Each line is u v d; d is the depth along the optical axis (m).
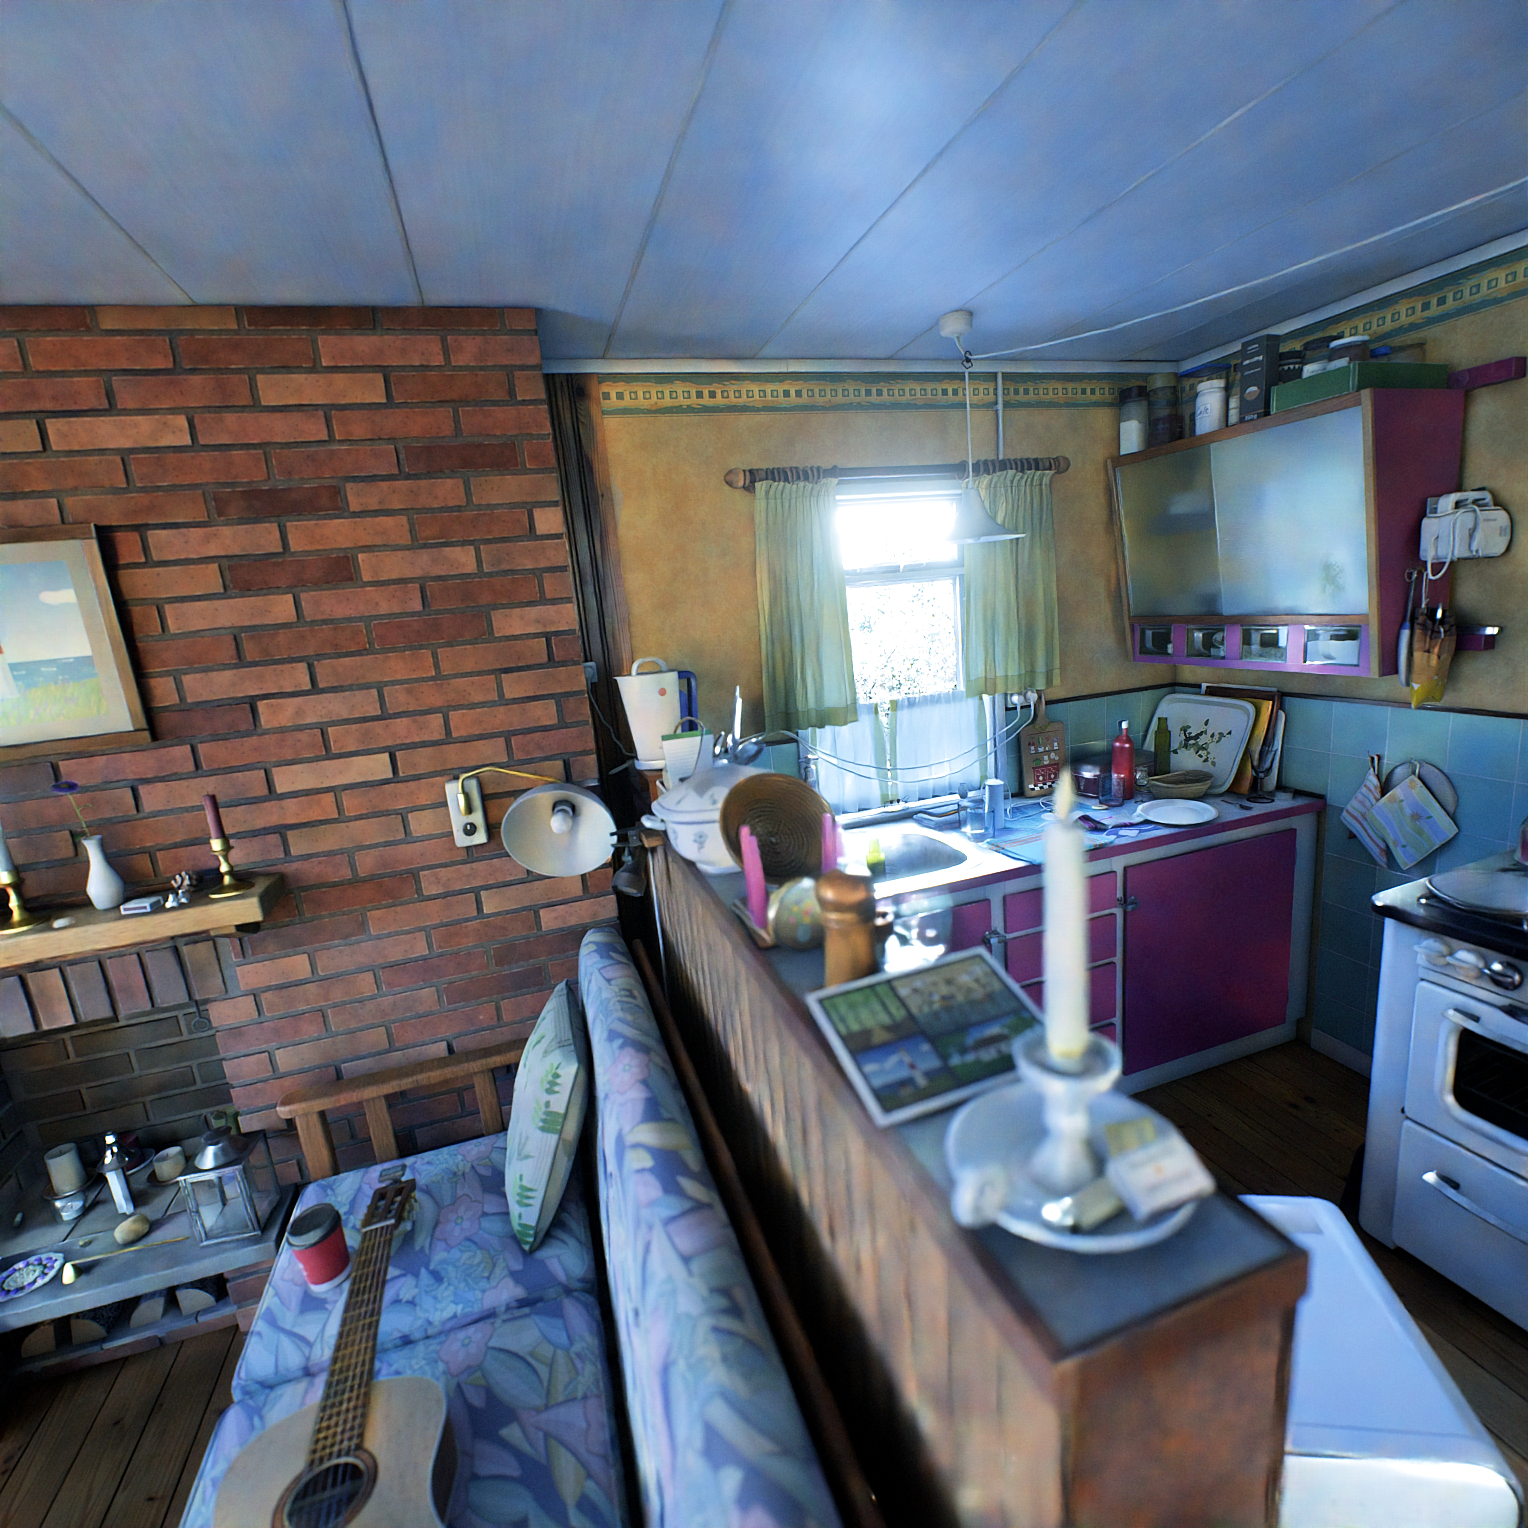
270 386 1.519
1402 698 2.066
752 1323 0.795
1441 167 1.357
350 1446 0.989
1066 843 0.509
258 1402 1.171
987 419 2.390
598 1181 1.512
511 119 1.016
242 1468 0.979
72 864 1.552
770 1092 1.056
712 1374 0.731
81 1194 1.809
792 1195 1.031
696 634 2.226
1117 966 2.189
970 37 0.939
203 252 1.271
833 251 1.506
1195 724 2.595
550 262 1.441
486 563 1.695
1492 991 1.426
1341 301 2.040
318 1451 0.981
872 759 2.505
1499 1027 1.417
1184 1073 2.389
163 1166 1.818
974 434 2.385
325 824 1.690
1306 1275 0.489
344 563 1.611
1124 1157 0.531
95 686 1.501
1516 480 1.755
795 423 2.210
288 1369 1.231
